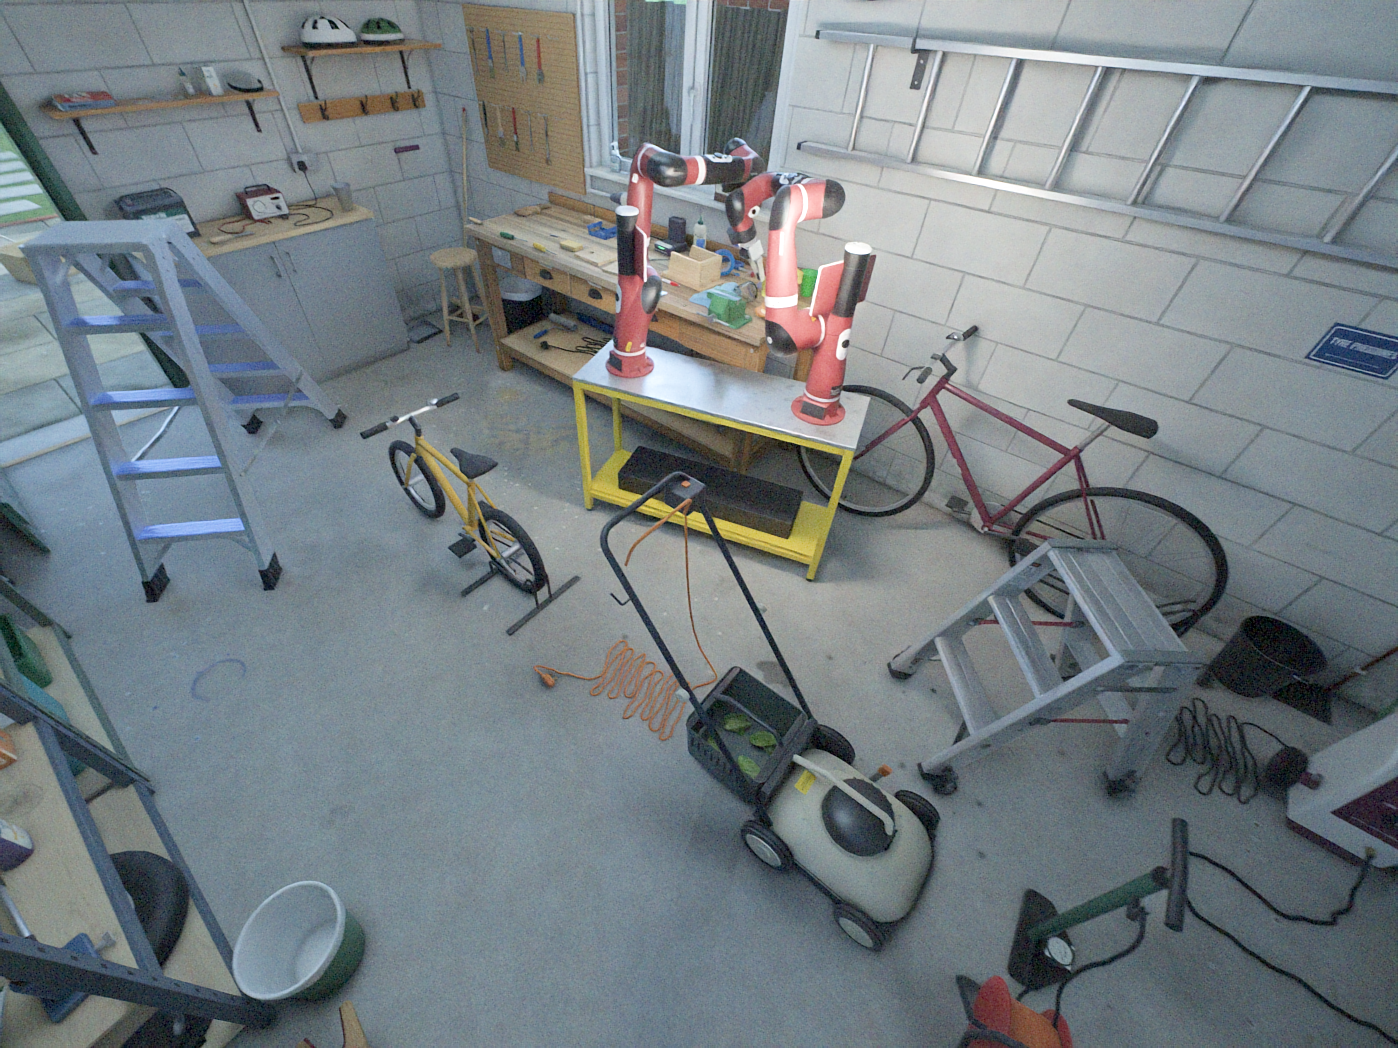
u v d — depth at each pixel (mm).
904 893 1602
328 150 3446
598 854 1774
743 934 1637
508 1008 1508
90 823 1349
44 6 2434
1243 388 1948
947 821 1869
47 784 1387
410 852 1765
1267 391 1913
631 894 1700
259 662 2223
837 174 2424
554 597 2472
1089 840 1839
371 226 3418
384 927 1627
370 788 1897
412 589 2498
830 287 1863
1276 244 1729
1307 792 1830
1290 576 2139
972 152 2088
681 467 2755
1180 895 1146
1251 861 1807
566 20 2840
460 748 2001
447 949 1595
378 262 3545
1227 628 2371
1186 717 2156
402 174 3825
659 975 1566
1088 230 1993
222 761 1948
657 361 2467
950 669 1945
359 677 2188
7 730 1480
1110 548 1706
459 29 3337
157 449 3150
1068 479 2467
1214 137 1697
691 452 3254
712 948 1612
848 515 2910
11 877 1248
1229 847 1835
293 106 3223
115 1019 1087
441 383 3713
